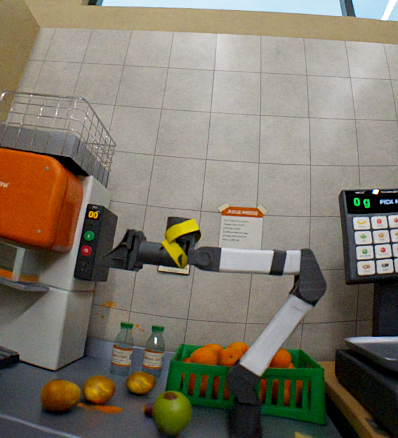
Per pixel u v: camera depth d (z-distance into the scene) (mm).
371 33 1623
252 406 556
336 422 637
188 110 1511
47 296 885
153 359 881
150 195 1335
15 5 1593
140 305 1114
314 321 1009
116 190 1357
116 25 1795
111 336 1053
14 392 593
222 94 1535
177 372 720
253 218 1245
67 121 1537
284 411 637
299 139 1391
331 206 1232
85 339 992
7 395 576
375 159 1302
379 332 786
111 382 645
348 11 1793
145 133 1475
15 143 990
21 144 993
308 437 534
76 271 934
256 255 753
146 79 1612
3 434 499
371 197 1030
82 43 1756
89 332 1064
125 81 1617
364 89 1472
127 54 1694
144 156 1422
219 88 1552
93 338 1040
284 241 1188
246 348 850
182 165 1387
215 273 1155
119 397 669
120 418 567
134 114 1525
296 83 1526
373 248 896
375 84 1478
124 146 1452
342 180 1279
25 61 1715
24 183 920
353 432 568
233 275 1144
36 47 1775
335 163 1319
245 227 1231
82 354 956
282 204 1263
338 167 1309
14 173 937
